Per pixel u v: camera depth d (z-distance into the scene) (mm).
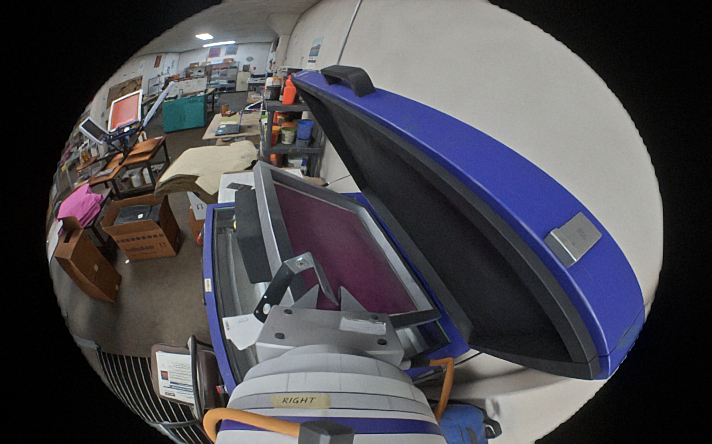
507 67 373
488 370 607
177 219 1932
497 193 117
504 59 362
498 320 343
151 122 4034
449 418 359
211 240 732
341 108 274
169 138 3291
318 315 160
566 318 77
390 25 673
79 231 754
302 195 755
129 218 1264
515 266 116
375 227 898
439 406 101
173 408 687
